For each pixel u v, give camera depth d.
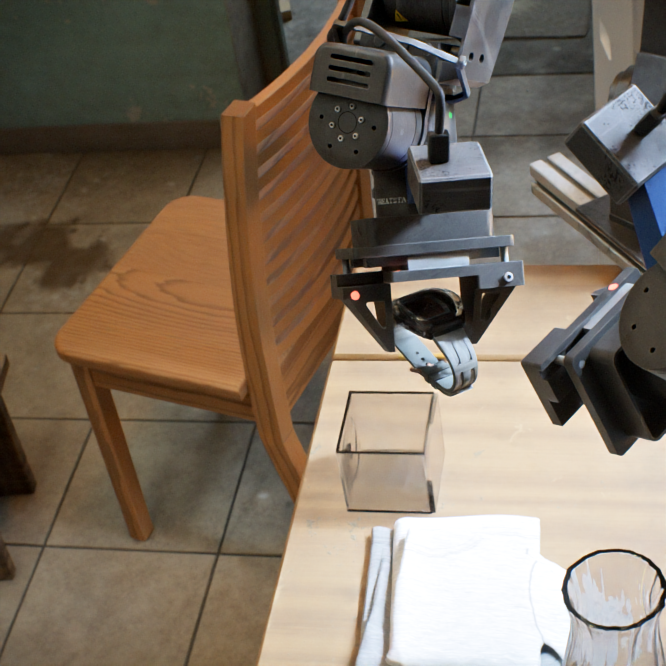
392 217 0.882
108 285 2.303
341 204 2.142
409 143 0.858
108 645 2.327
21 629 2.378
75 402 2.816
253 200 1.852
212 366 2.109
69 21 3.314
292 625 1.144
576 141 0.676
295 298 2.084
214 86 3.373
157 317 2.224
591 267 1.447
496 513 1.207
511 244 0.893
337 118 0.847
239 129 1.752
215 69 3.340
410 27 0.895
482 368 1.352
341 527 1.220
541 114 3.398
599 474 1.225
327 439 1.306
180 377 2.104
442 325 0.911
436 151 0.774
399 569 1.135
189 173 3.411
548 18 3.750
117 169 3.473
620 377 0.724
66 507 2.591
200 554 2.456
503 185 3.189
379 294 0.905
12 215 3.381
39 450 2.721
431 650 1.069
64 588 2.437
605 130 0.667
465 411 1.309
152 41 3.315
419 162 0.780
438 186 0.767
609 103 0.674
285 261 2.029
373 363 1.379
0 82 3.464
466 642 1.075
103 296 2.282
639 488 1.206
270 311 2.018
